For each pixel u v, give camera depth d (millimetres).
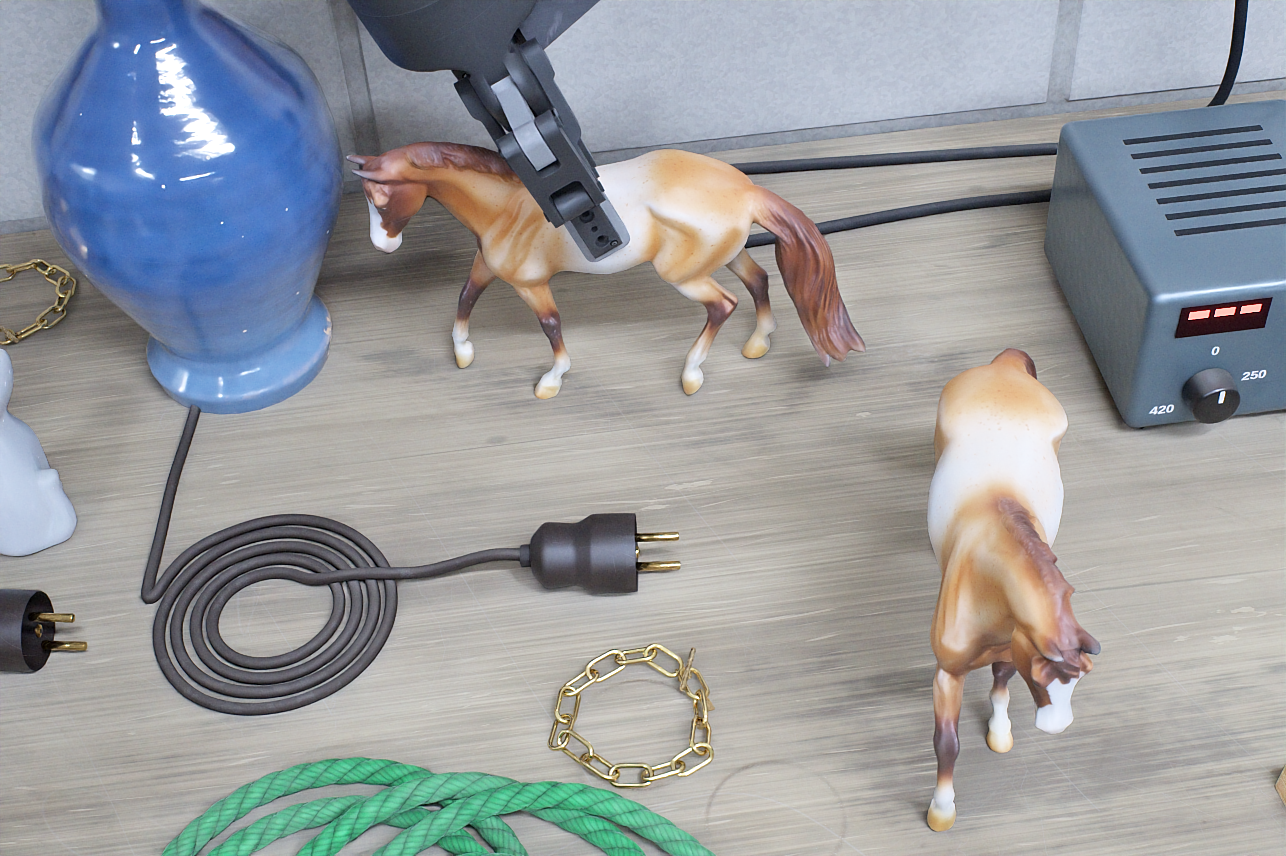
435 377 864
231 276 766
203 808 688
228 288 771
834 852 661
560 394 851
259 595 767
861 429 824
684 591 758
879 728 701
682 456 817
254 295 786
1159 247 771
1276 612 734
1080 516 778
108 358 886
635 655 734
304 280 811
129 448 838
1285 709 698
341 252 940
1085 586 749
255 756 705
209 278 762
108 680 736
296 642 747
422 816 668
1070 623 547
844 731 701
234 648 746
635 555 769
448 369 868
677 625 744
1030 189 952
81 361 886
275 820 669
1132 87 999
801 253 785
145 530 798
